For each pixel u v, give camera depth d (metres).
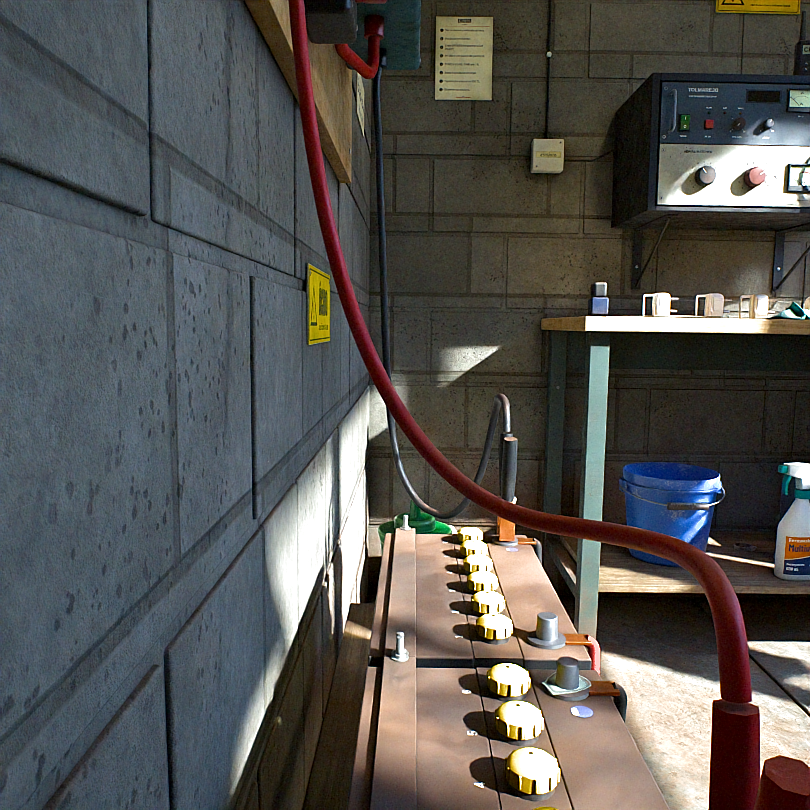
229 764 0.473
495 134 1.858
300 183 0.742
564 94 1.843
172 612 0.359
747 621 1.842
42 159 0.226
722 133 1.558
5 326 0.208
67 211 0.252
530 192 1.874
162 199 0.340
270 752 0.618
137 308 0.309
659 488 1.612
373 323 1.922
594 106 1.846
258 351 0.548
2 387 0.207
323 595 0.978
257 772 0.578
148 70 0.324
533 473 1.958
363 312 1.665
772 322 1.410
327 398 1.000
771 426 1.935
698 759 1.245
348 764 0.741
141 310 0.313
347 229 1.247
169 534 0.354
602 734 0.450
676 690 1.487
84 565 0.261
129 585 0.303
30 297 0.222
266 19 0.515
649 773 0.410
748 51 1.825
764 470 1.947
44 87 0.226
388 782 0.394
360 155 1.522
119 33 0.282
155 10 0.325
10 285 0.210
